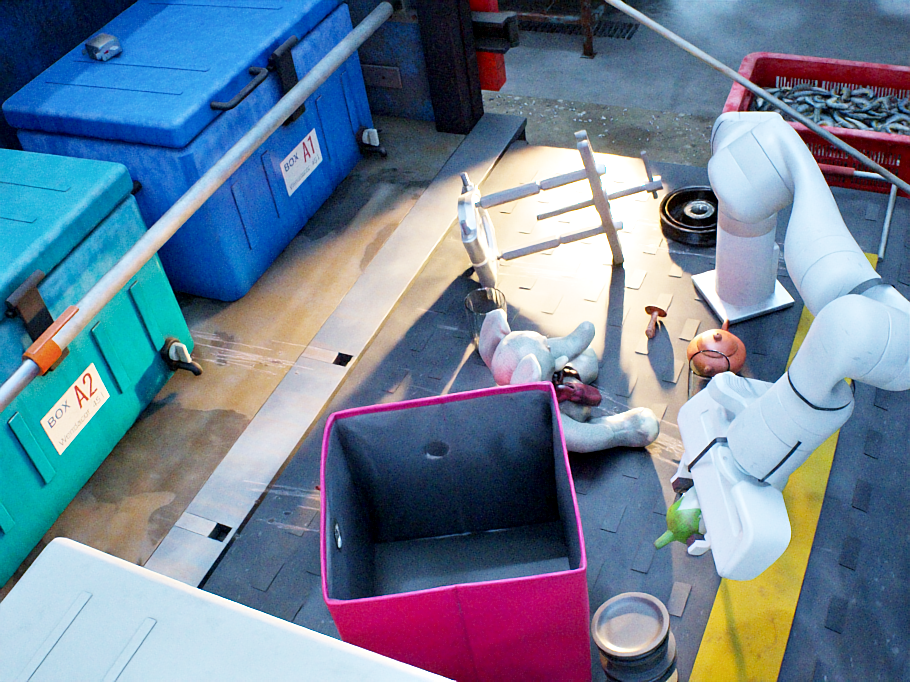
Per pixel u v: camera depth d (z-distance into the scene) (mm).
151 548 1473
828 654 1210
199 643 890
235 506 1511
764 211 1085
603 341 1659
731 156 1081
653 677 1131
